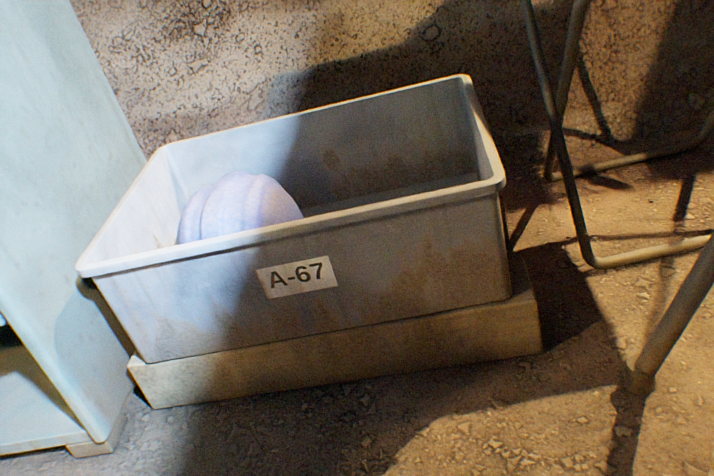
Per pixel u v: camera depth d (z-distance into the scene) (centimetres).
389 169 104.0
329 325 79.0
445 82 95.9
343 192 106.6
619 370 74.6
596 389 73.2
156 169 99.0
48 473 84.7
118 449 85.0
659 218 96.6
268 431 80.8
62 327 77.3
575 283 89.2
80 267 74.6
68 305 79.3
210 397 87.2
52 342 75.0
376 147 102.0
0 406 91.0
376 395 81.1
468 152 101.9
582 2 70.4
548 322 84.2
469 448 70.8
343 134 101.0
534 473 66.2
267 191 89.7
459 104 97.7
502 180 66.9
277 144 102.2
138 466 81.5
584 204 104.8
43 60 84.3
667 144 113.9
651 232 94.3
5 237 70.7
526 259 96.6
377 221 70.3
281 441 78.8
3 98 75.0
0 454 85.0
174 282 75.8
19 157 75.7
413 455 72.0
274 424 81.5
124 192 98.3
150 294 77.0
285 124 100.3
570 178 90.2
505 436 70.9
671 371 72.6
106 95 98.7
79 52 93.4
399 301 76.6
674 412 68.0
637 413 69.1
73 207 84.4
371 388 82.4
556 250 96.6
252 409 84.8
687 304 62.3
